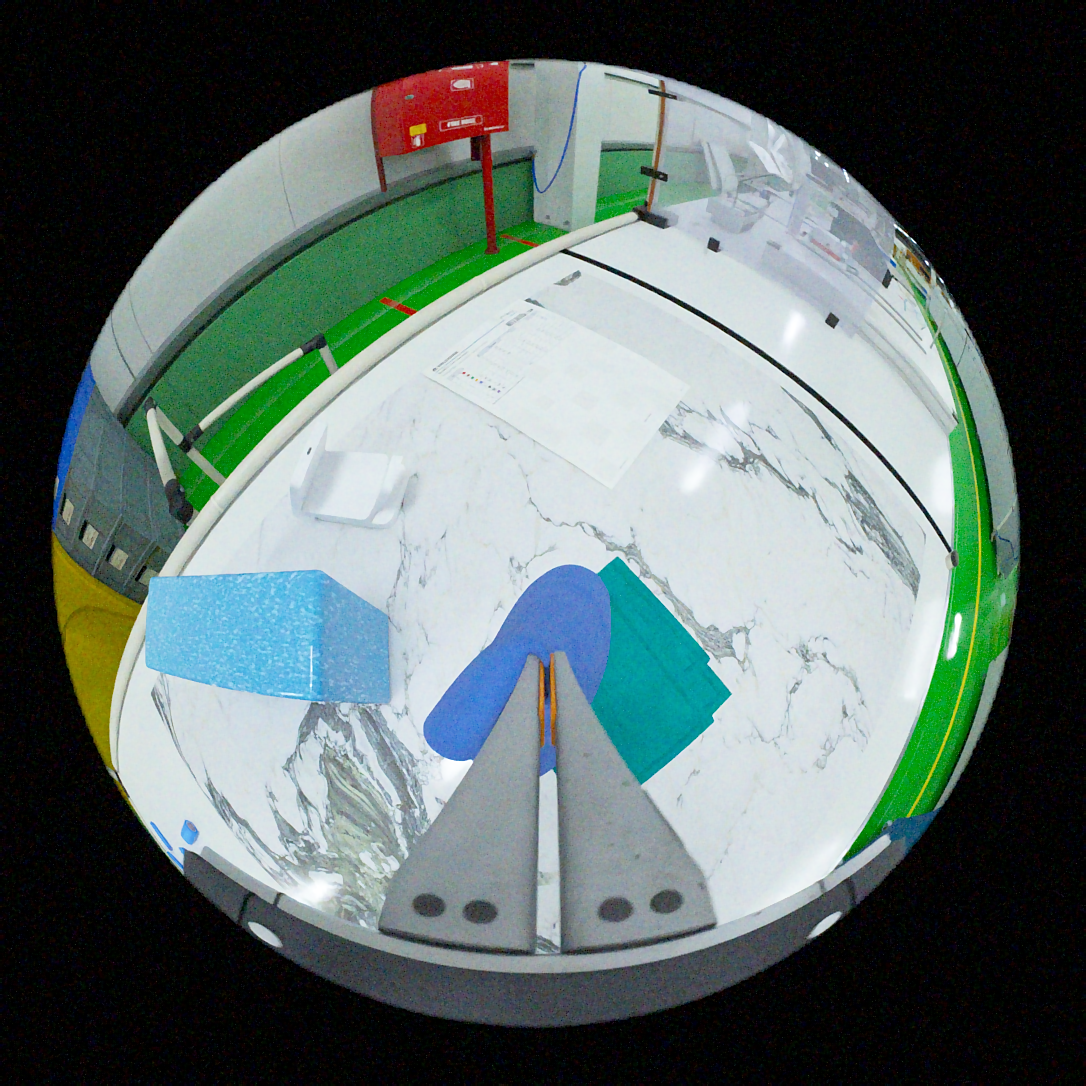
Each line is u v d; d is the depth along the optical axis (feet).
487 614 1.287
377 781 1.076
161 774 0.924
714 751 1.115
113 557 2.703
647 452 1.509
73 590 1.353
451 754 0.429
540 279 1.955
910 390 1.873
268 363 5.643
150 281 1.951
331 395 1.585
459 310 1.844
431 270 6.958
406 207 5.331
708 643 1.249
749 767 1.085
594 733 0.260
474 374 1.640
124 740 0.913
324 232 4.759
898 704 1.110
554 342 1.708
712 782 1.075
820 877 0.820
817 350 1.861
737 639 1.251
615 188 8.850
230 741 1.071
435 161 4.956
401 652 1.237
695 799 1.056
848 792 0.993
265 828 0.947
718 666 1.220
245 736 1.088
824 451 1.550
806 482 1.482
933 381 1.629
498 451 1.503
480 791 0.203
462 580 1.326
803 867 0.877
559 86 3.297
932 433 1.726
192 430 2.255
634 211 2.284
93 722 0.899
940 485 1.551
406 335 1.706
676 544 1.375
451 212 6.202
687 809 1.044
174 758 0.990
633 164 8.170
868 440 1.603
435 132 3.298
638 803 0.187
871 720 1.095
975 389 5.615
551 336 1.723
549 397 1.594
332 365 3.225
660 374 1.660
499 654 0.409
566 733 0.263
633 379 1.638
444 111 2.845
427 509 1.417
